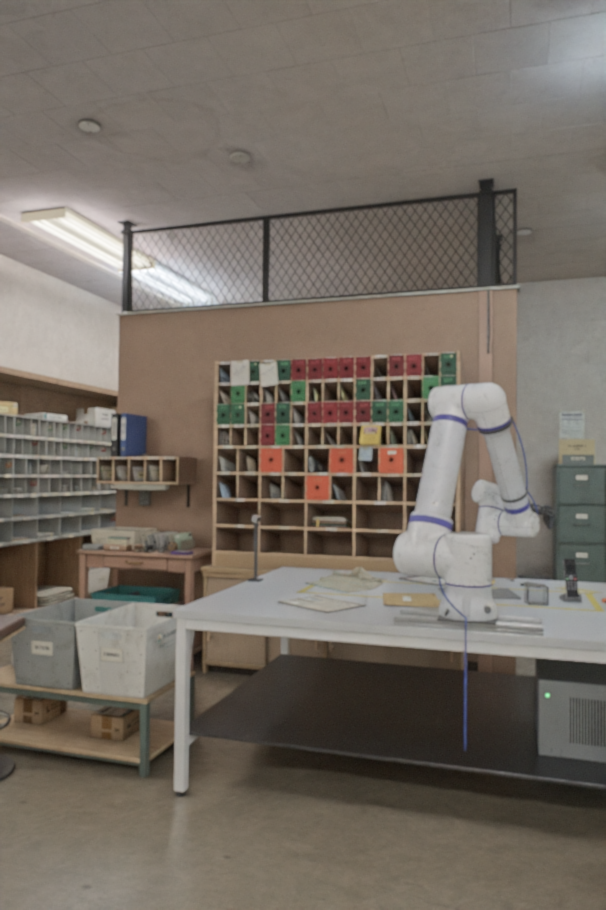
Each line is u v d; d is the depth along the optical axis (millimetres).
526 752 2466
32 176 4217
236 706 2924
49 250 5622
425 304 4306
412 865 2151
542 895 2004
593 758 2397
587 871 2128
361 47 2916
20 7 2685
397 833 2343
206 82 3187
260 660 4107
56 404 6607
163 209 4726
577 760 2400
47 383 6013
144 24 2780
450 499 2521
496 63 3020
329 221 4542
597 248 5445
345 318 4457
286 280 6426
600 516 5538
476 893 2010
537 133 3631
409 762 2387
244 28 2796
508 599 2903
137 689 2775
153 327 4873
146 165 4053
